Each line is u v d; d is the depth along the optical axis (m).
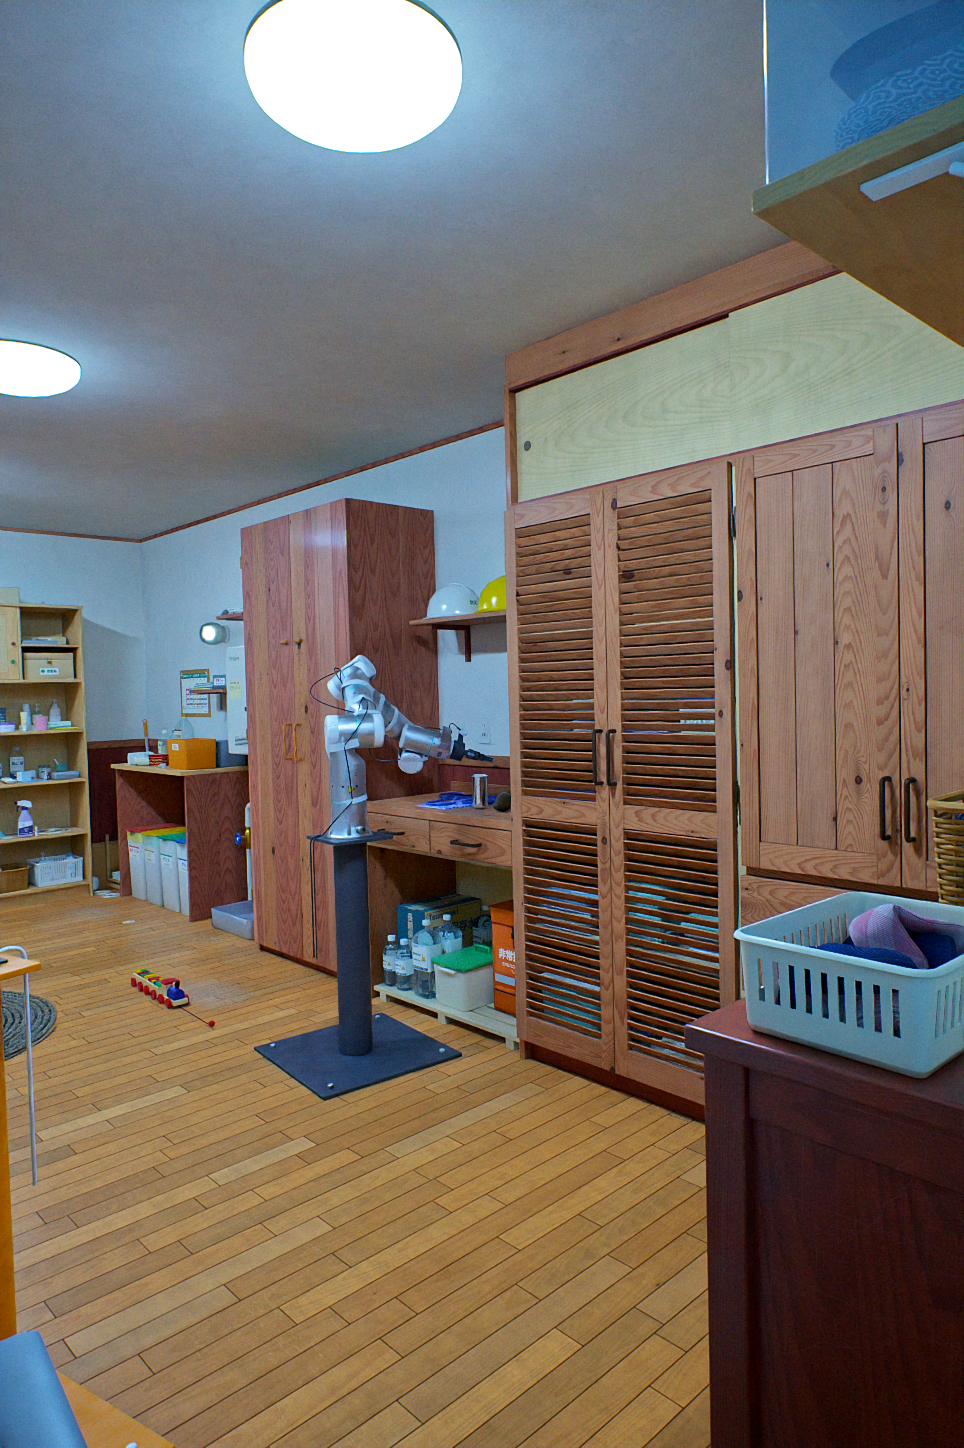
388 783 4.039
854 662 2.244
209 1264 2.068
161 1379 1.723
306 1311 1.902
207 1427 1.607
